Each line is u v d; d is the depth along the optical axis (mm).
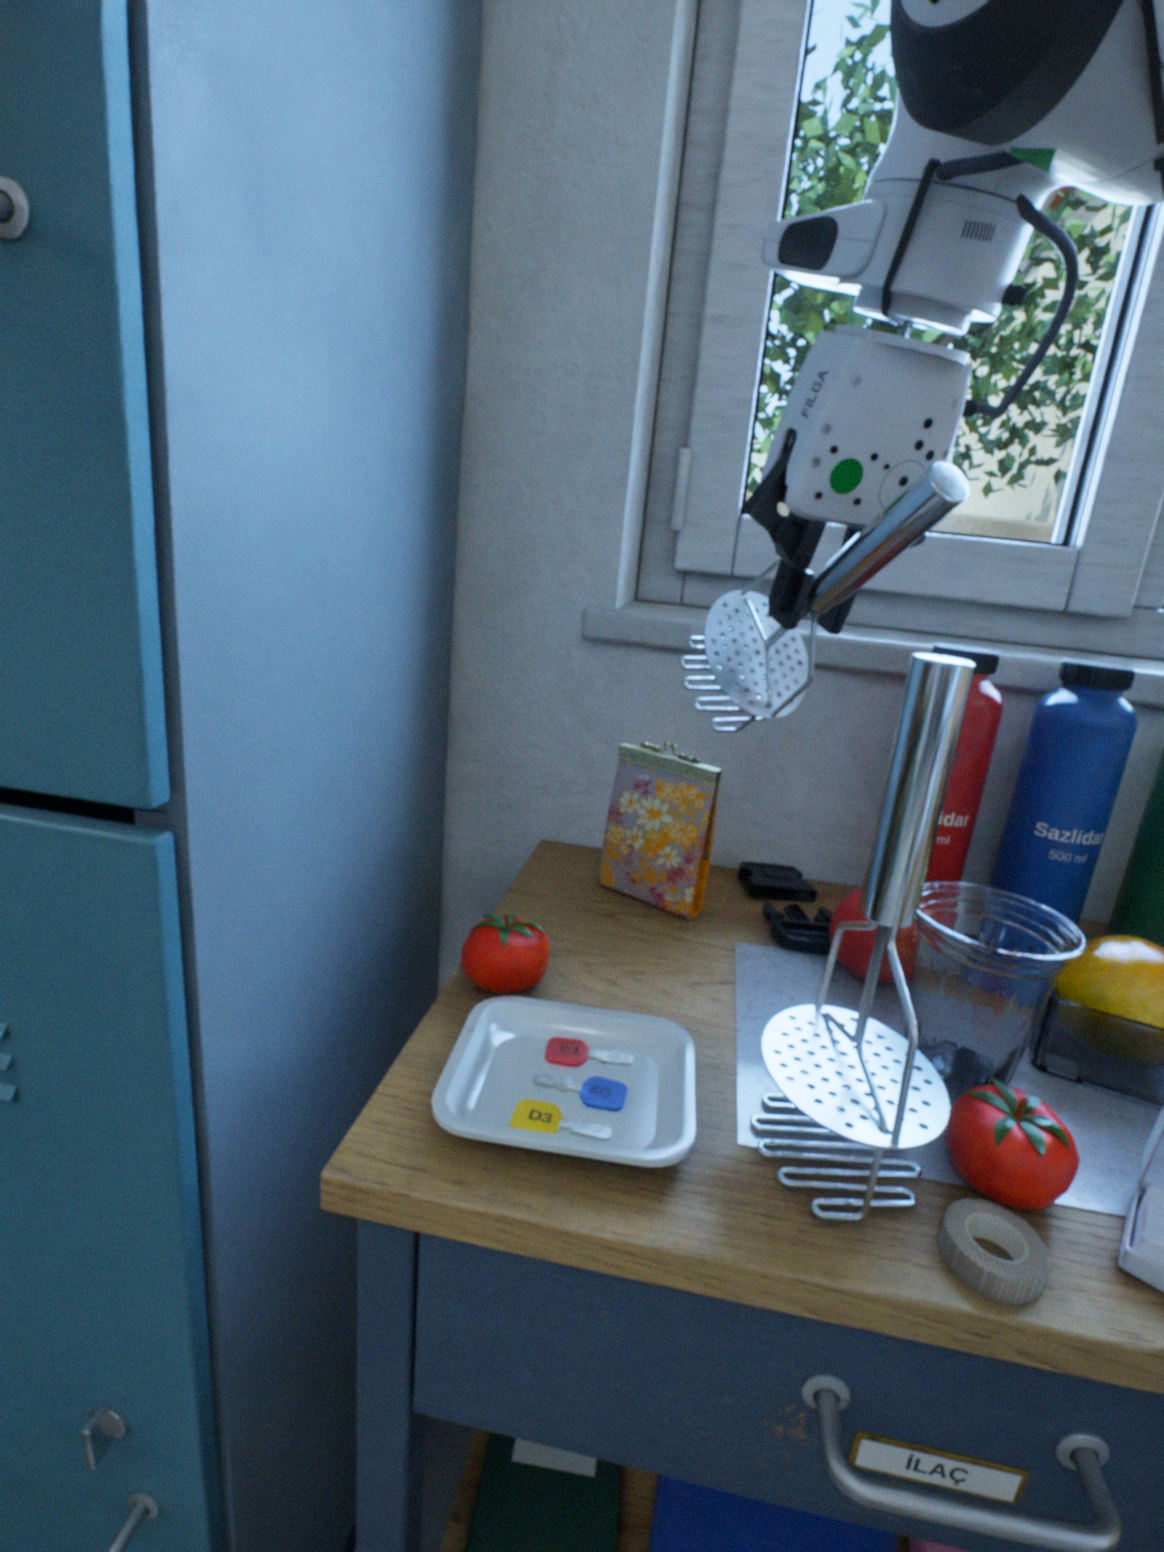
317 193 407
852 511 455
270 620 422
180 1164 413
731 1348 345
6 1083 415
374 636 556
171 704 359
